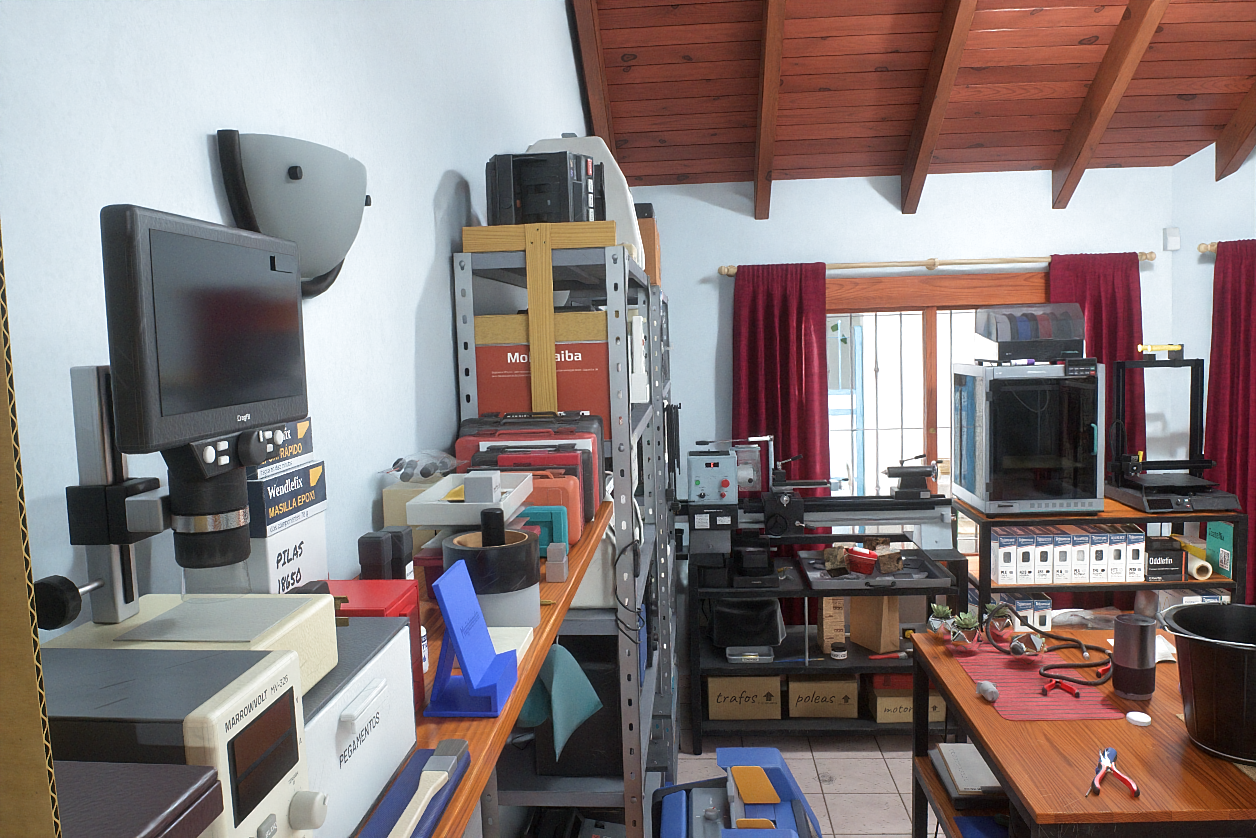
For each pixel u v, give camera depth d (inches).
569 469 53.69
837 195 174.60
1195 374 155.50
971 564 162.89
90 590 19.65
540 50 111.09
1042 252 172.44
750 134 164.54
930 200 173.29
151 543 29.81
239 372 19.85
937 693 154.17
